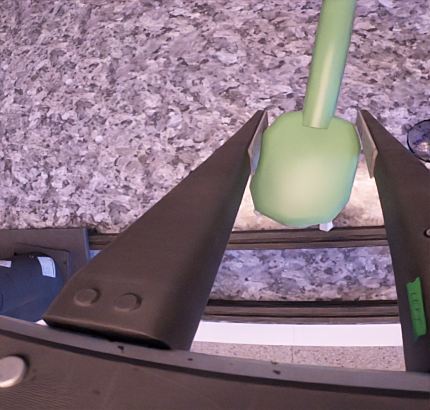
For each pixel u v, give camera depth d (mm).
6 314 289
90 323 56
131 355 56
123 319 56
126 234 78
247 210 328
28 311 313
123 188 363
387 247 293
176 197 91
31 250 364
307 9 303
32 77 396
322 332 314
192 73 338
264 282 325
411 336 56
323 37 120
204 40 333
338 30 118
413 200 78
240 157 111
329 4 122
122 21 359
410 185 83
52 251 356
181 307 62
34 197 397
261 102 320
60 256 353
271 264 323
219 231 84
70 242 353
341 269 305
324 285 310
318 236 291
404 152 101
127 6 357
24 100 399
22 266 314
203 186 94
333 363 1142
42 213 395
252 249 307
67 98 381
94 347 58
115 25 361
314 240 295
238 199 104
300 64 308
